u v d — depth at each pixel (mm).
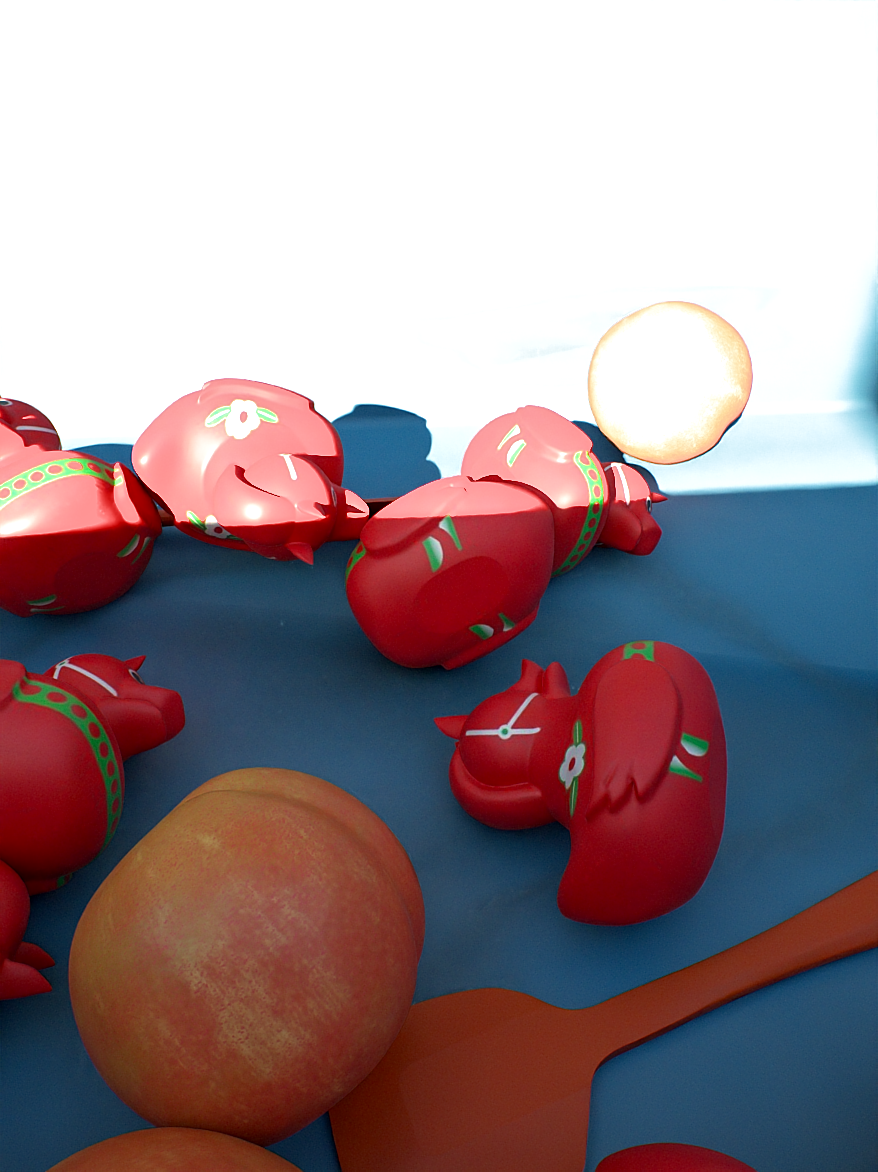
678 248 460
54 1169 157
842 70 416
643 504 391
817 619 383
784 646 368
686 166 433
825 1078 236
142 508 332
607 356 439
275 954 174
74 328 439
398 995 189
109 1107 222
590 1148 220
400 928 195
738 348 430
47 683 245
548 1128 219
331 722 324
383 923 191
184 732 317
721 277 474
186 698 330
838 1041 243
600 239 450
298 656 350
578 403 511
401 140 406
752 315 491
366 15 373
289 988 174
